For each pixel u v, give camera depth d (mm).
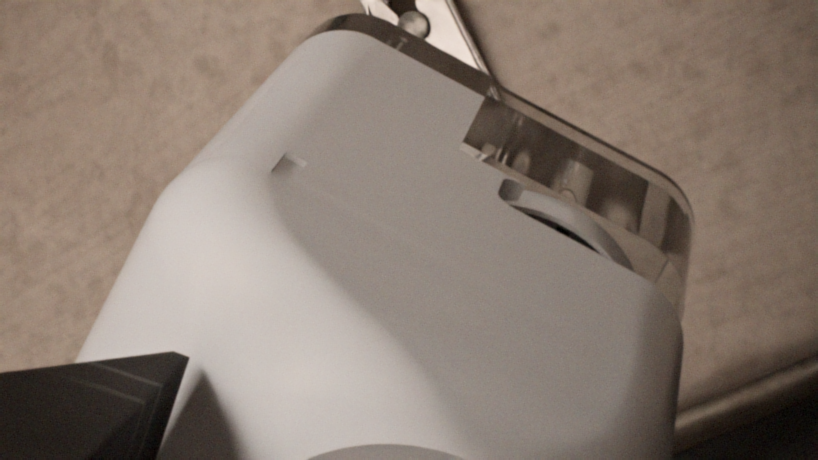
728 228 435
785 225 430
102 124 488
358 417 182
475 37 451
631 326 218
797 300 431
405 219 215
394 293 198
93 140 490
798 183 428
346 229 206
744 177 432
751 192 432
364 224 209
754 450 1105
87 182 491
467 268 211
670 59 436
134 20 482
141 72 483
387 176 224
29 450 154
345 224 207
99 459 161
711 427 513
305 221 203
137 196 487
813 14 424
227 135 222
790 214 430
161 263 202
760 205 432
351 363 187
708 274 437
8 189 500
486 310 204
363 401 184
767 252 432
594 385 200
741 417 510
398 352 188
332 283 193
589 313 216
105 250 491
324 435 182
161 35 480
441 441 179
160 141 483
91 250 493
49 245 497
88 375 178
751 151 431
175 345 198
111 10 484
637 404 202
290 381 188
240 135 220
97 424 165
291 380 188
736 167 433
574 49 443
